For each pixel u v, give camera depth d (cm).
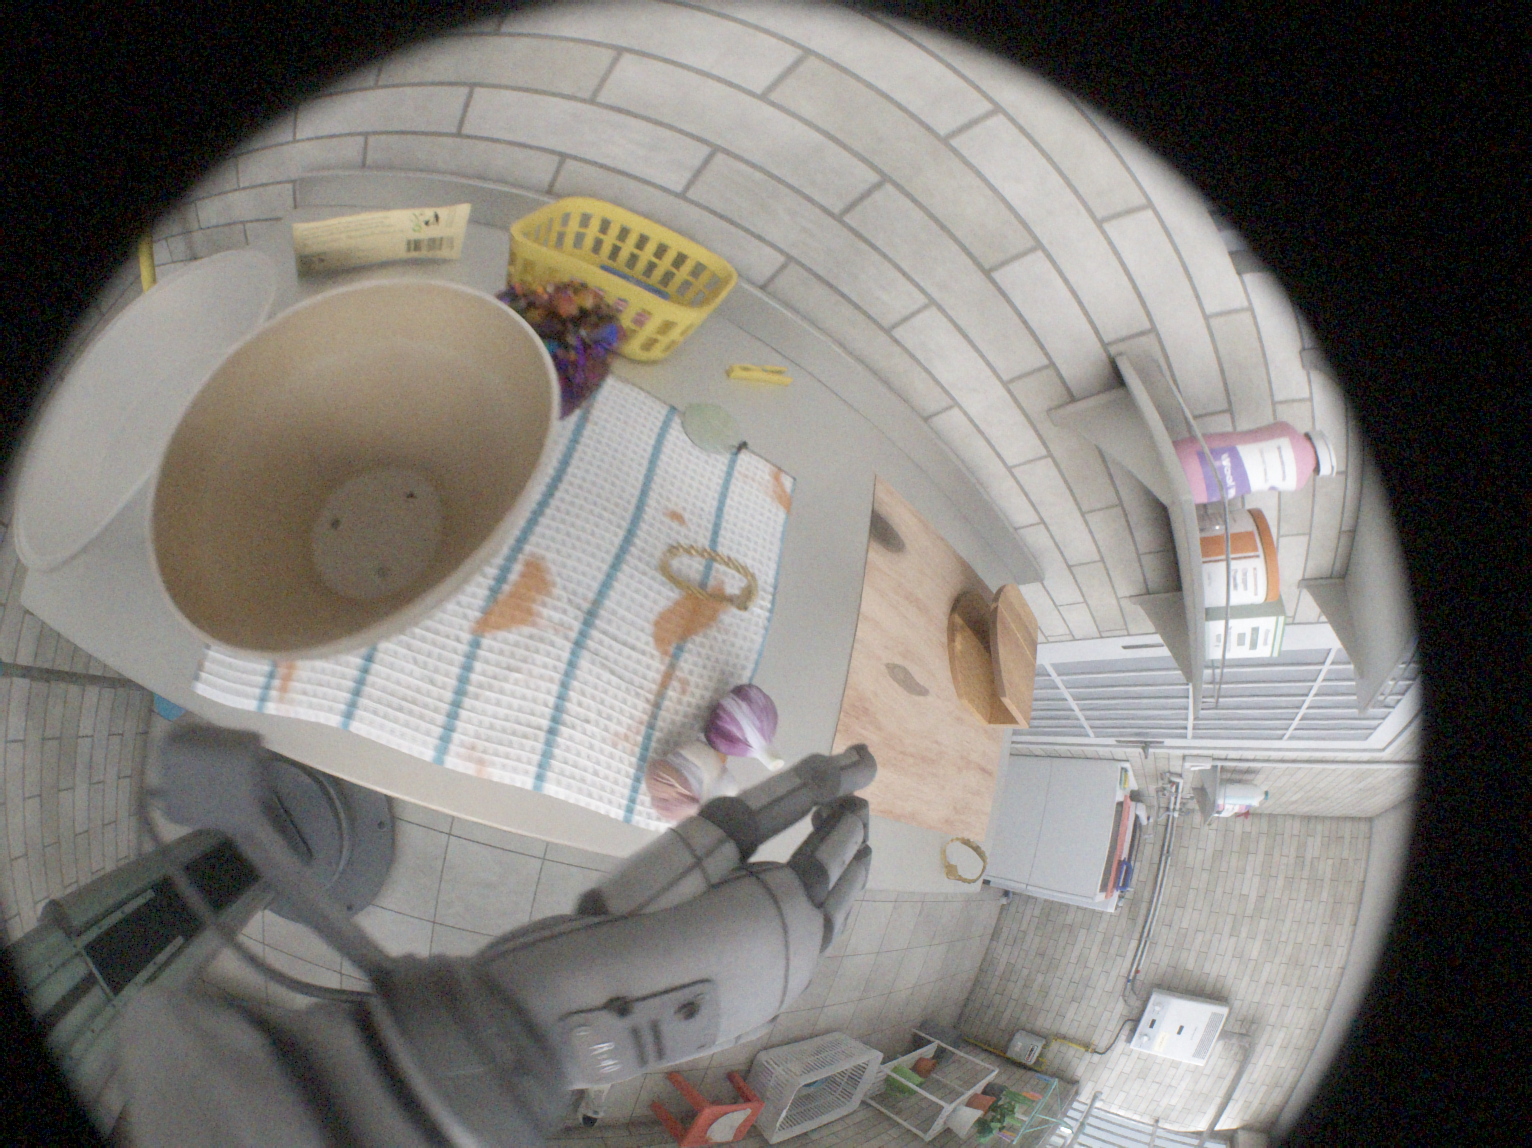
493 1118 5.7
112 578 9.5
